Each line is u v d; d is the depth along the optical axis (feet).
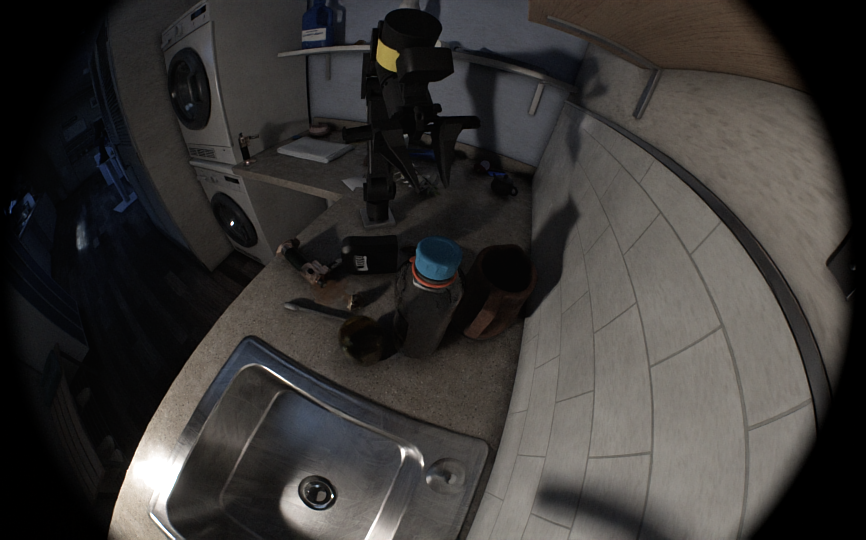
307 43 2.172
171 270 4.352
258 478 1.022
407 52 0.481
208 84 1.718
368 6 1.983
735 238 0.261
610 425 0.479
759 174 0.178
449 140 0.810
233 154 2.598
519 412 1.079
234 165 2.853
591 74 1.516
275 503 0.929
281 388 1.502
